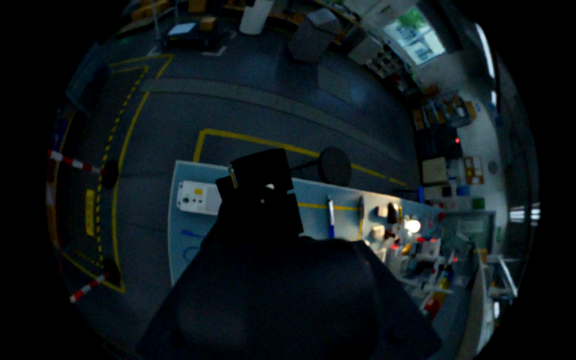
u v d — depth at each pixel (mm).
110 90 496
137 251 721
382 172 2005
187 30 741
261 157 128
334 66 1863
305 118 1493
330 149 963
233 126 1178
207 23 743
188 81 986
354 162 1740
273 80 1376
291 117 1424
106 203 596
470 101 1258
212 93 1098
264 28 1391
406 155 2530
